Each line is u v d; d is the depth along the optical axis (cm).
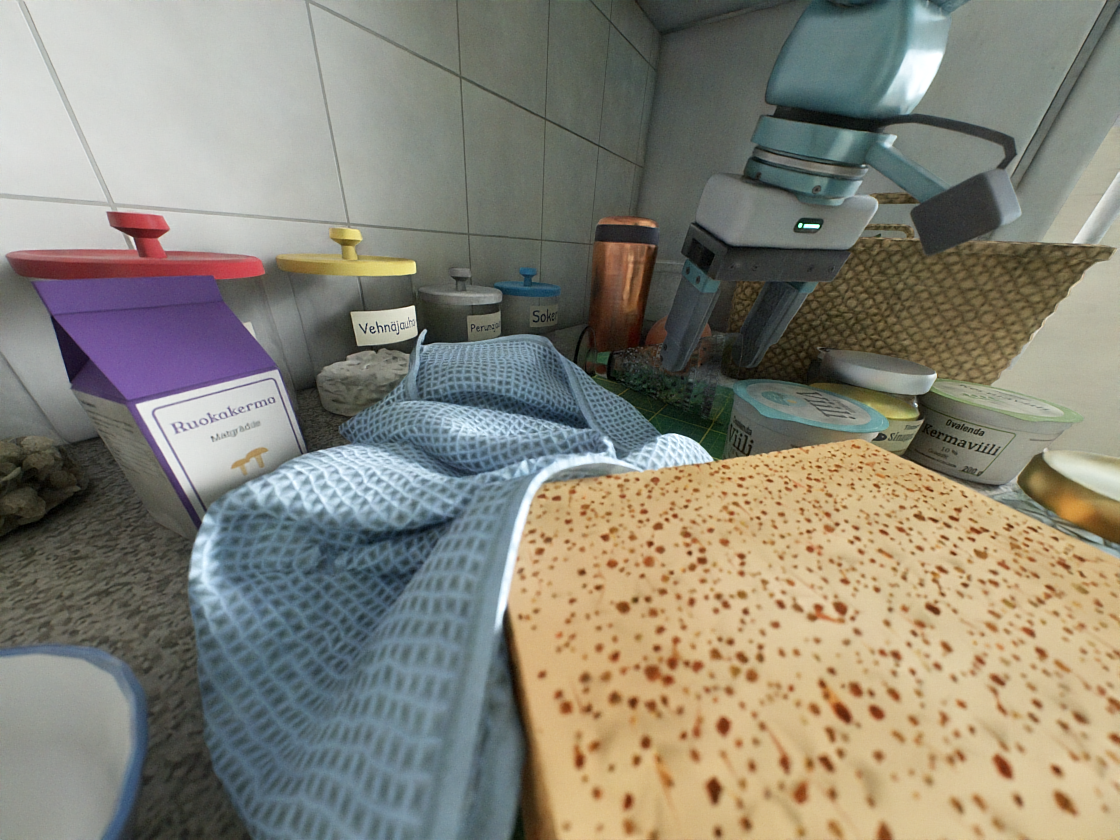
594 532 10.4
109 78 21.1
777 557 10.0
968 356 33.0
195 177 25.0
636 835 5.1
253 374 16.8
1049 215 46.8
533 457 16.8
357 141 32.0
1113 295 113.3
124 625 13.8
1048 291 28.9
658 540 10.3
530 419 23.0
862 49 15.3
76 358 14.7
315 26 27.5
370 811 6.8
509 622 8.2
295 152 28.9
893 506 12.5
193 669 12.6
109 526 18.2
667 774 5.7
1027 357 128.0
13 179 19.7
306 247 31.5
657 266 59.5
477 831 6.5
